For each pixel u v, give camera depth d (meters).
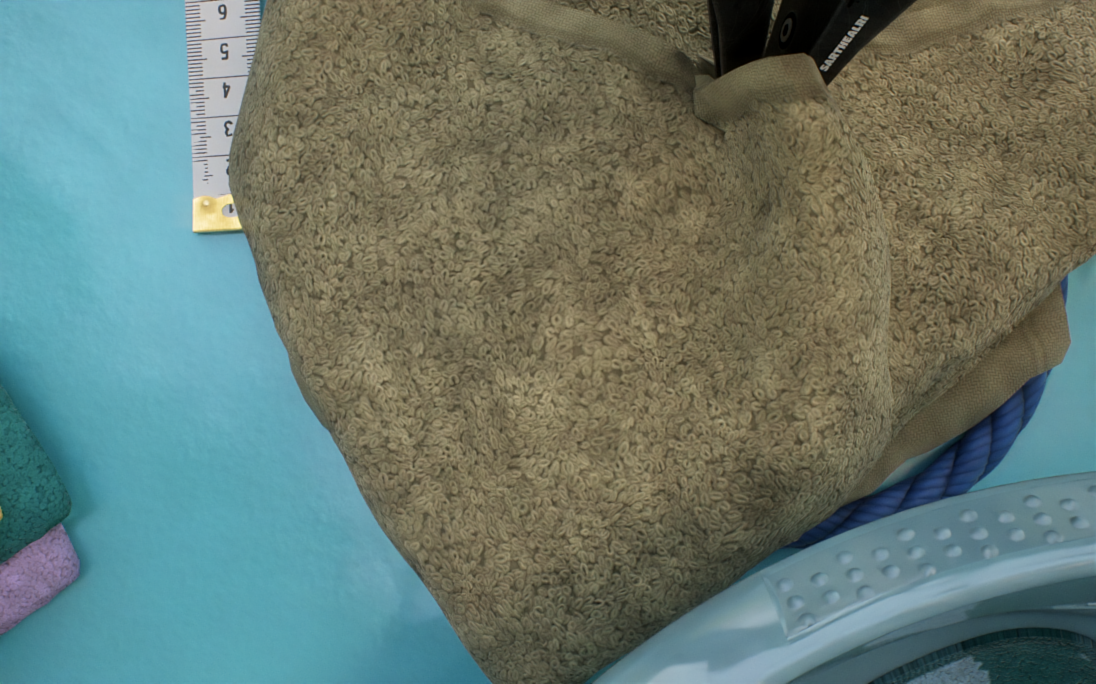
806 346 0.290
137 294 0.363
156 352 0.362
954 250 0.320
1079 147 0.327
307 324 0.309
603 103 0.315
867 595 0.226
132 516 0.361
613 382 0.301
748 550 0.298
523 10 0.329
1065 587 0.235
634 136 0.313
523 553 0.301
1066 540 0.226
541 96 0.318
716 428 0.296
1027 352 0.340
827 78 0.307
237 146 0.325
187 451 0.361
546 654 0.303
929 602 0.224
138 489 0.361
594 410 0.299
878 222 0.295
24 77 0.365
